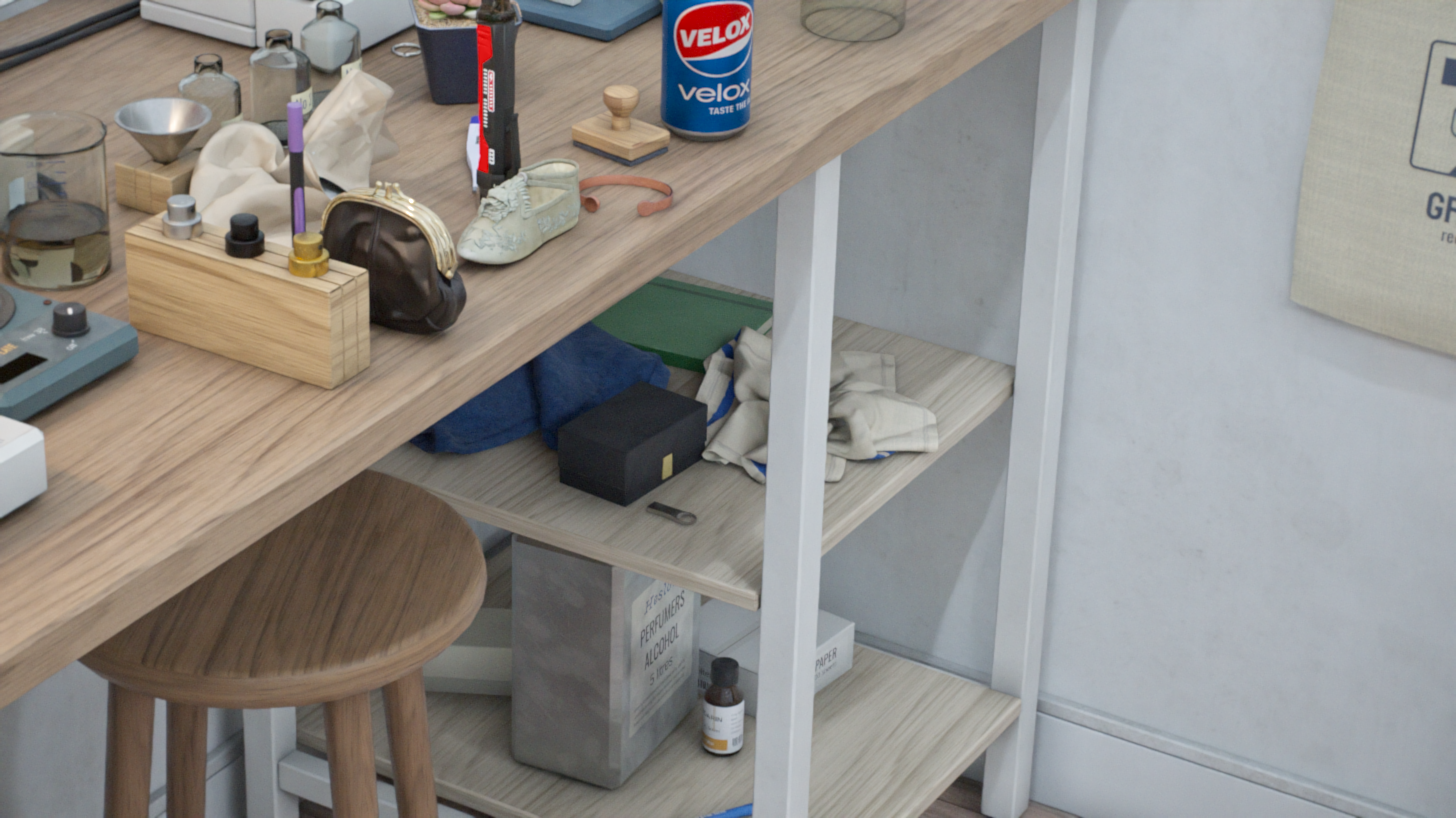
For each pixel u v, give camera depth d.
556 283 2.174
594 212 2.276
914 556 3.252
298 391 2.028
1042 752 3.244
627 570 2.900
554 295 2.158
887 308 3.157
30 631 1.774
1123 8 2.907
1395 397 2.914
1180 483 3.062
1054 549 3.163
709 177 2.334
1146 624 3.141
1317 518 3.001
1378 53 2.760
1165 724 3.173
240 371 2.049
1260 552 3.045
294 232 2.072
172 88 2.450
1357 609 3.015
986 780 3.220
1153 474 3.073
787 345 2.574
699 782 3.017
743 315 3.106
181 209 2.055
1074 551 3.152
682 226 2.271
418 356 2.075
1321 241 2.858
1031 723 3.197
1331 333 2.922
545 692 2.979
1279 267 2.924
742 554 2.740
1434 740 3.026
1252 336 2.964
